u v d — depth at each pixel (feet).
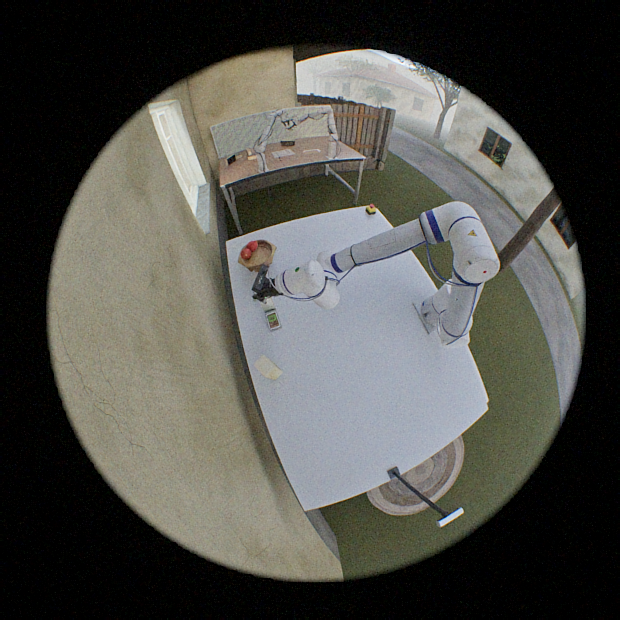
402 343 3.476
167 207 2.452
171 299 2.191
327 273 2.548
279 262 4.221
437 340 3.484
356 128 8.433
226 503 1.274
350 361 3.357
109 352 0.889
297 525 2.236
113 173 0.880
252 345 3.468
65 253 0.448
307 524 2.618
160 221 2.176
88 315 0.726
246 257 3.661
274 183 10.159
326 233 4.589
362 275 4.081
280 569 0.788
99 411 0.573
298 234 4.577
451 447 4.660
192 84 2.629
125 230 1.302
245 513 1.403
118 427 0.684
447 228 1.492
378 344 3.476
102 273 0.939
